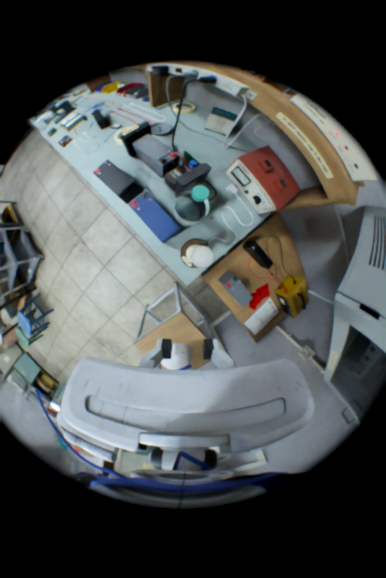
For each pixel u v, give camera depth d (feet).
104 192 1.256
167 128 1.012
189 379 0.294
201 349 2.735
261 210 1.340
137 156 1.122
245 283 2.169
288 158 0.920
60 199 3.047
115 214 3.544
